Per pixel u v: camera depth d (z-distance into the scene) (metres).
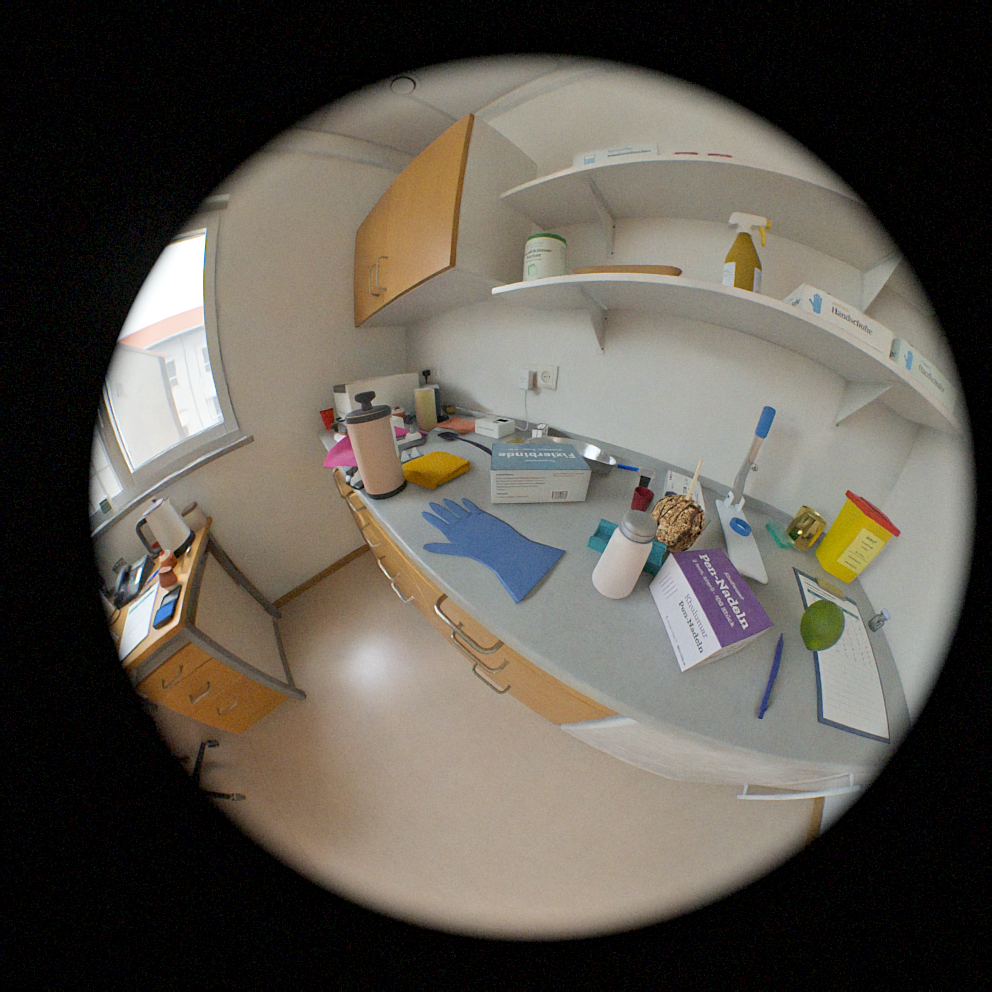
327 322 0.636
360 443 0.317
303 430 0.767
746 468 0.386
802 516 0.300
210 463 0.379
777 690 0.113
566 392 0.681
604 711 0.242
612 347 0.533
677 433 0.537
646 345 0.479
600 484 0.490
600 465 0.511
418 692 0.691
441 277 0.411
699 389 0.451
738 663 0.157
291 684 0.482
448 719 0.619
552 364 0.661
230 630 0.314
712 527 0.377
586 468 0.391
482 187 0.248
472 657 0.363
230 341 0.290
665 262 0.331
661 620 0.221
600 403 0.634
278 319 0.434
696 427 0.498
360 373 0.912
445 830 0.227
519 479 0.380
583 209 0.298
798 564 0.273
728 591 0.173
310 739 0.342
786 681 0.116
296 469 0.793
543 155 0.231
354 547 1.236
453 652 0.882
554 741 0.581
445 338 0.864
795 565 0.272
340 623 0.861
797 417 0.310
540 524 0.363
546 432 0.730
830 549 0.240
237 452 0.493
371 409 0.324
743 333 0.317
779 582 0.245
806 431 0.304
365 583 1.112
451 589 0.248
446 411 0.950
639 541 0.203
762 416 0.319
